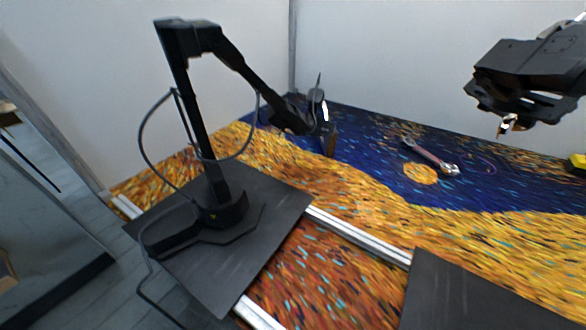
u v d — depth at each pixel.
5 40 0.440
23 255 0.874
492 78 0.314
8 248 0.830
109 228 1.377
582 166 0.774
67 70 0.526
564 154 0.864
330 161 0.836
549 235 0.597
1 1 0.421
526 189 0.735
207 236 0.524
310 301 0.458
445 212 0.651
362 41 1.035
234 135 0.973
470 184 0.749
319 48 1.167
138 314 1.019
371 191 0.714
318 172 0.784
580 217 0.647
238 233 0.532
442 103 0.994
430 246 0.563
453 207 0.667
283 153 0.872
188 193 0.644
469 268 0.520
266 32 1.042
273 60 1.162
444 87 0.957
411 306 0.423
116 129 0.658
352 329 0.422
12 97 0.454
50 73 0.505
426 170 0.804
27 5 0.447
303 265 0.517
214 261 0.485
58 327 0.979
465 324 0.402
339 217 0.629
